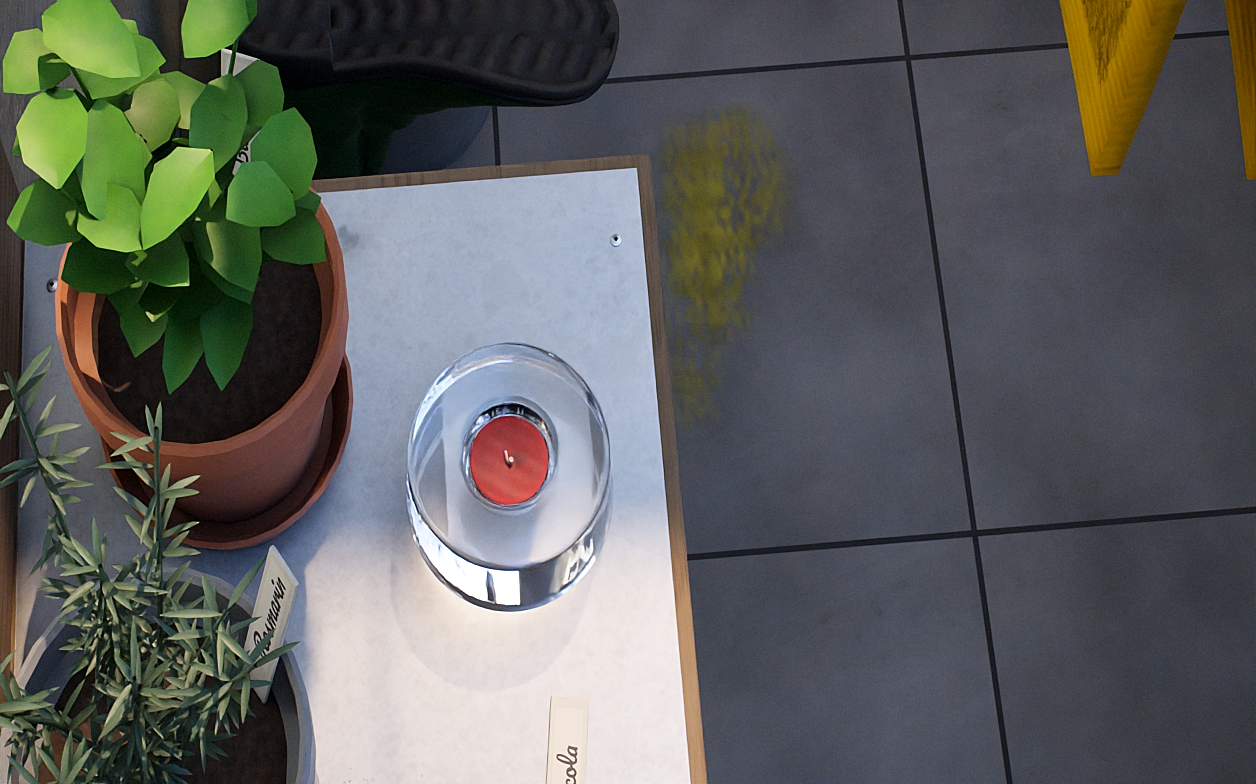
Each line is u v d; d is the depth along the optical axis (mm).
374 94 1620
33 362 809
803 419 1994
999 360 2014
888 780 1875
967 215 2068
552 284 1121
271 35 1562
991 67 2125
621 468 1085
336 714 1041
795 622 1925
